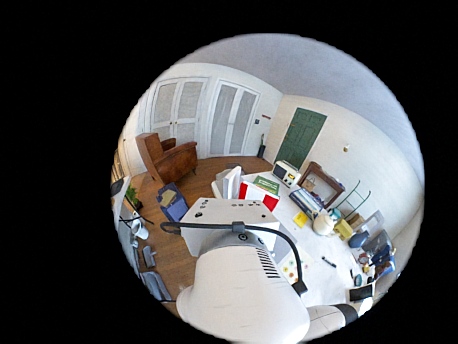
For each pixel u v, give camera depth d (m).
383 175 0.864
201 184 1.363
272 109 2.166
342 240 0.506
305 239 0.453
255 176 0.770
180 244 0.602
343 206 1.703
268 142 2.896
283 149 2.575
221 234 0.065
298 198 0.651
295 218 0.550
